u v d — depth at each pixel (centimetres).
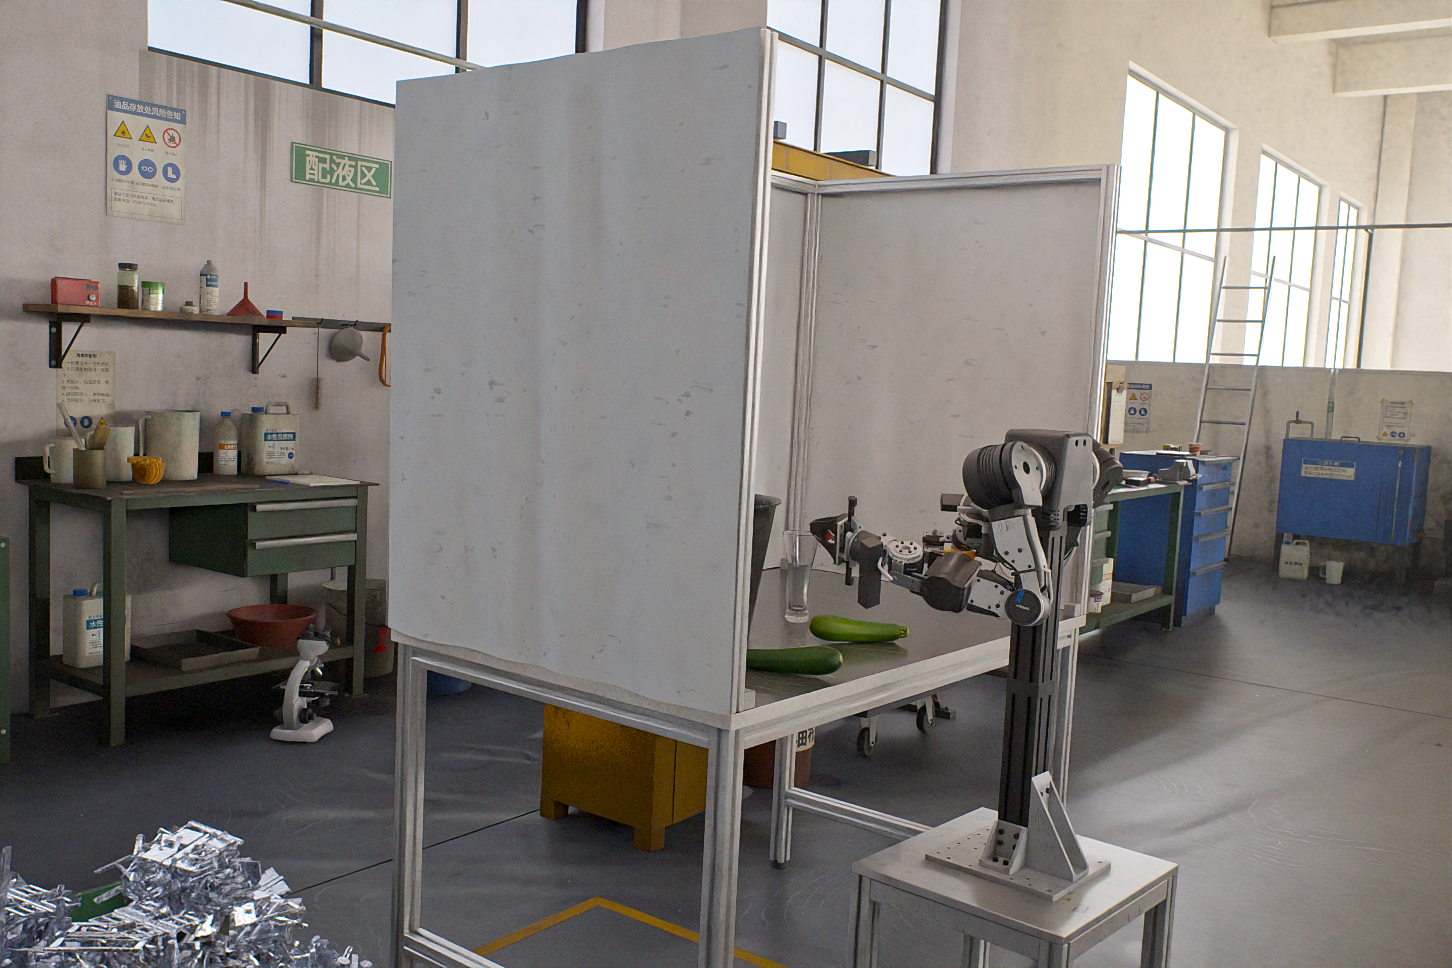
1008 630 273.8
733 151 190.5
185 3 497.3
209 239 498.4
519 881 333.3
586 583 212.9
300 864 337.3
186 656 466.0
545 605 219.5
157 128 477.4
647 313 201.4
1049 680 229.0
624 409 205.7
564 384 212.5
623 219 203.6
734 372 191.8
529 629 222.4
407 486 239.7
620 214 204.1
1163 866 235.5
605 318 207.6
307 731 440.1
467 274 227.5
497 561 225.0
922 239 321.1
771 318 332.7
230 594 520.2
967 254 313.3
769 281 330.0
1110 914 216.1
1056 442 219.5
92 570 474.3
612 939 302.5
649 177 199.7
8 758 406.2
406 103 234.8
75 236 457.9
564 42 658.3
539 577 220.4
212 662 456.6
